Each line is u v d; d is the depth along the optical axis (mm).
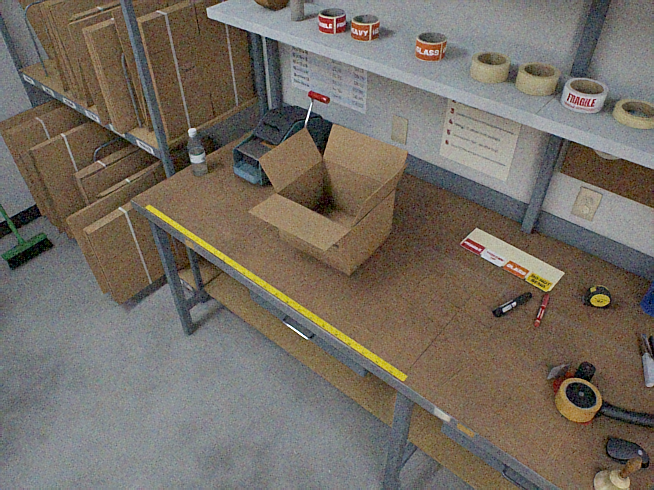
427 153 2061
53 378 2533
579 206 1738
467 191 2018
